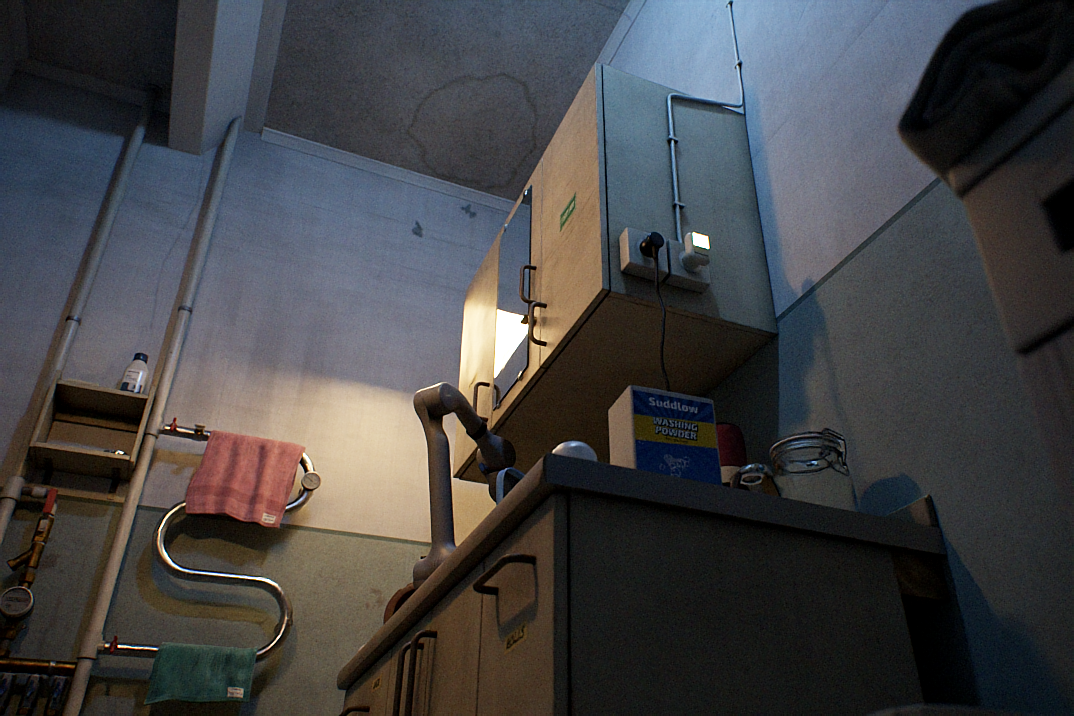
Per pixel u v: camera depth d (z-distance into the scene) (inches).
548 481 40.29
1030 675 42.25
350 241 126.75
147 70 120.68
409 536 108.39
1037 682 41.85
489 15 113.11
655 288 60.96
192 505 96.32
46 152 114.66
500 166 135.50
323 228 125.99
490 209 140.92
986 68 22.64
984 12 23.08
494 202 141.11
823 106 68.46
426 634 53.42
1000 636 44.16
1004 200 21.81
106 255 110.94
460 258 133.40
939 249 53.57
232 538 100.10
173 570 92.85
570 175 74.40
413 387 118.93
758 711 39.49
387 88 122.94
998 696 43.59
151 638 92.14
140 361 101.58
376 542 106.36
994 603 44.86
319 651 97.90
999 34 22.84
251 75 120.69
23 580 87.81
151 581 94.74
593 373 71.95
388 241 129.49
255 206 123.25
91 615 88.42
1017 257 21.07
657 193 69.57
